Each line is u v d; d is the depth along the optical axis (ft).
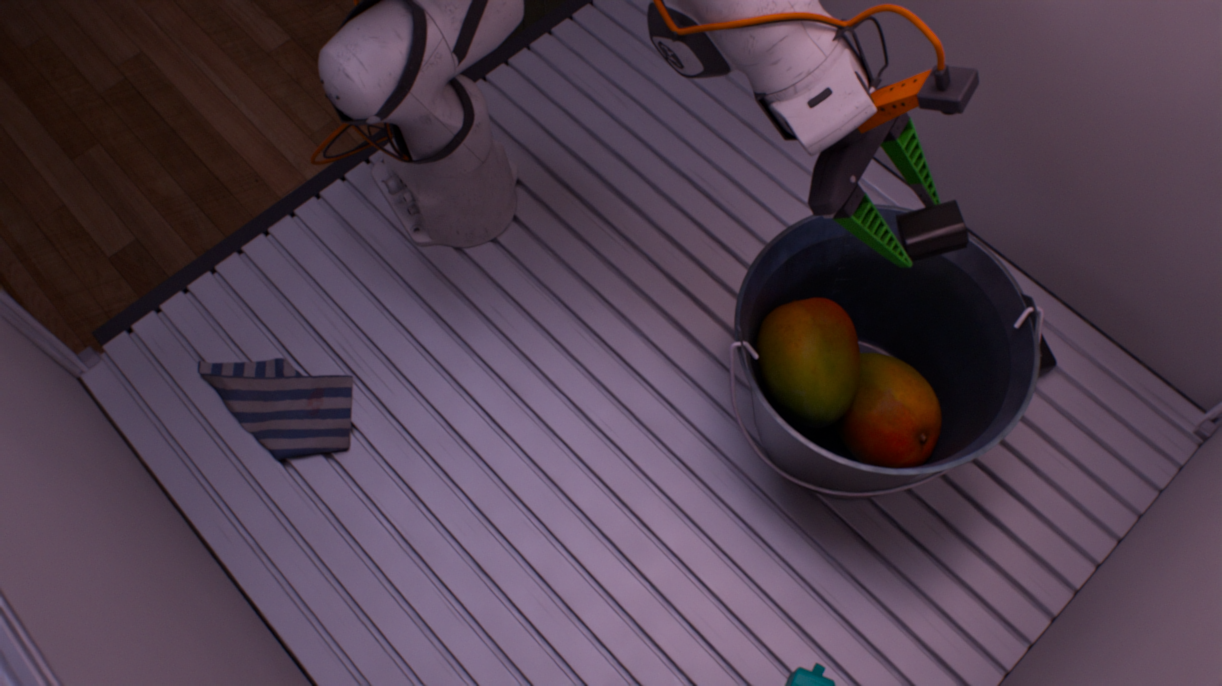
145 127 8.610
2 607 1.405
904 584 3.829
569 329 4.331
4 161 8.468
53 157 8.480
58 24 9.159
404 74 3.438
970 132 4.130
